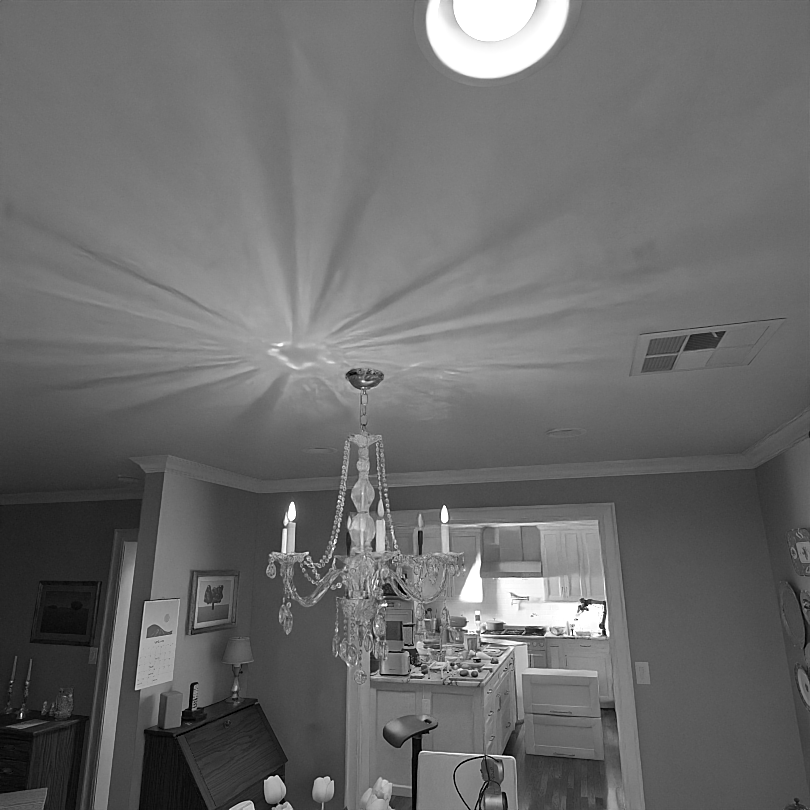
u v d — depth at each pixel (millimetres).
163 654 2954
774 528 2883
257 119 766
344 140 807
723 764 2802
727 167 862
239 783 2828
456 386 1917
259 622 3756
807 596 2433
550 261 1133
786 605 2756
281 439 2694
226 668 3473
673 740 2894
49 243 1054
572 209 967
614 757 5427
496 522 3473
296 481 3901
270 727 3333
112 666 4023
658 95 729
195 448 2888
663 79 704
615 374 1806
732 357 1656
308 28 635
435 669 4748
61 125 770
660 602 3088
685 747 2870
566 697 5594
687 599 3052
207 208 957
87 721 3937
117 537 4270
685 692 2937
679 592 3073
